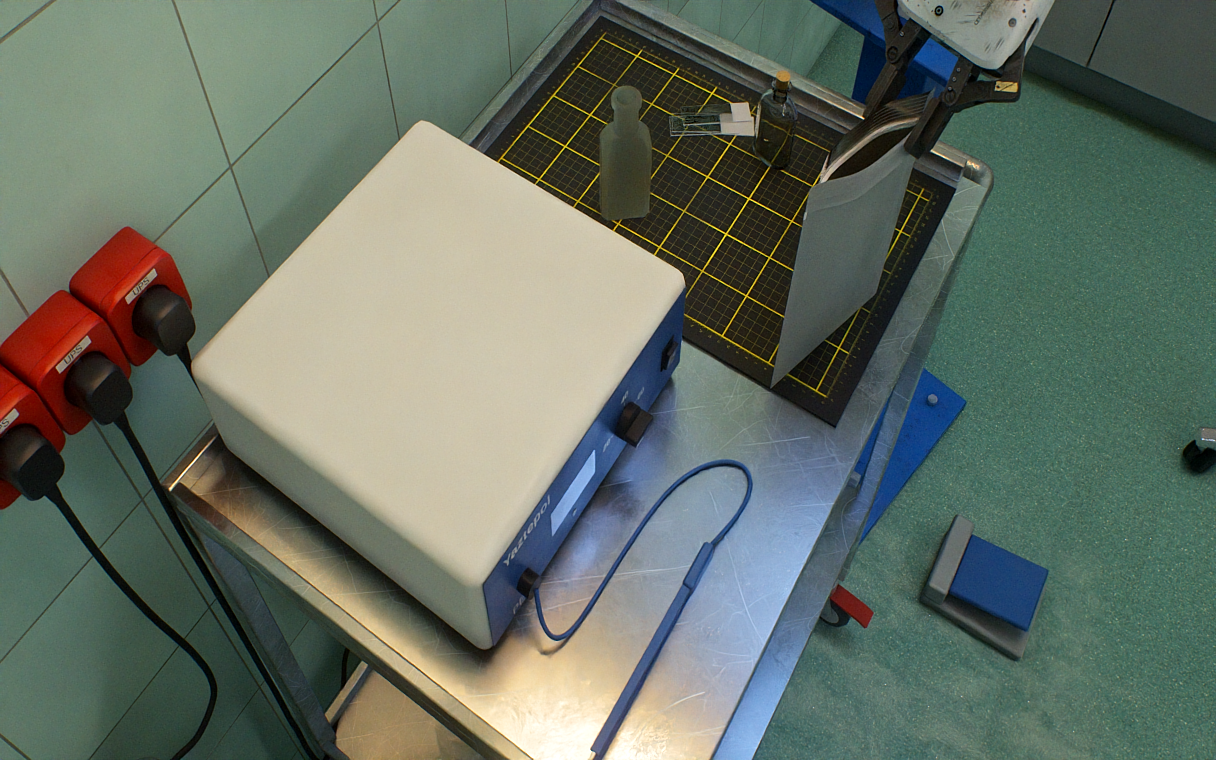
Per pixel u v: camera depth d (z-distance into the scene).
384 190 0.901
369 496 0.748
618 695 0.797
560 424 0.778
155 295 0.793
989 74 0.793
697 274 1.007
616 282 0.849
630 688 0.779
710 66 1.165
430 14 1.055
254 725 1.304
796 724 1.662
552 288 0.845
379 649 0.794
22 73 0.685
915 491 1.879
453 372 0.802
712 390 0.941
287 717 1.175
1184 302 2.101
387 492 0.748
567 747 0.776
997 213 2.225
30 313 0.764
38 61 0.692
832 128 1.110
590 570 0.850
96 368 0.756
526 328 0.824
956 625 1.747
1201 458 1.865
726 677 0.804
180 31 0.786
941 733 1.654
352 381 0.798
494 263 0.859
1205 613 1.758
